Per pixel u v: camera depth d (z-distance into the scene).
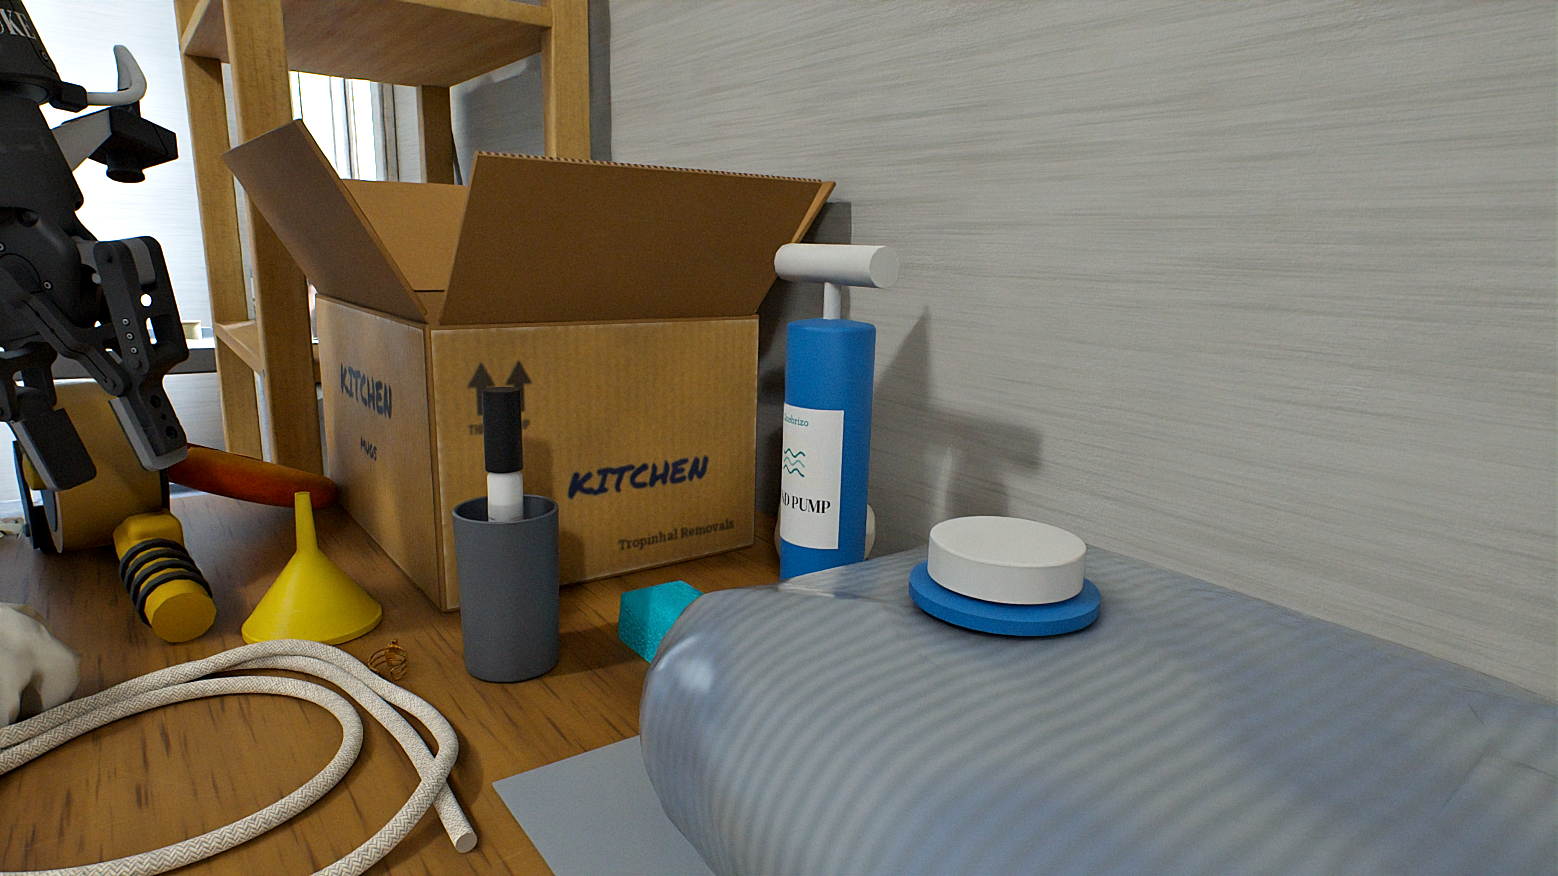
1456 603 0.386
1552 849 0.200
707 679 0.294
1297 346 0.426
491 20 0.877
